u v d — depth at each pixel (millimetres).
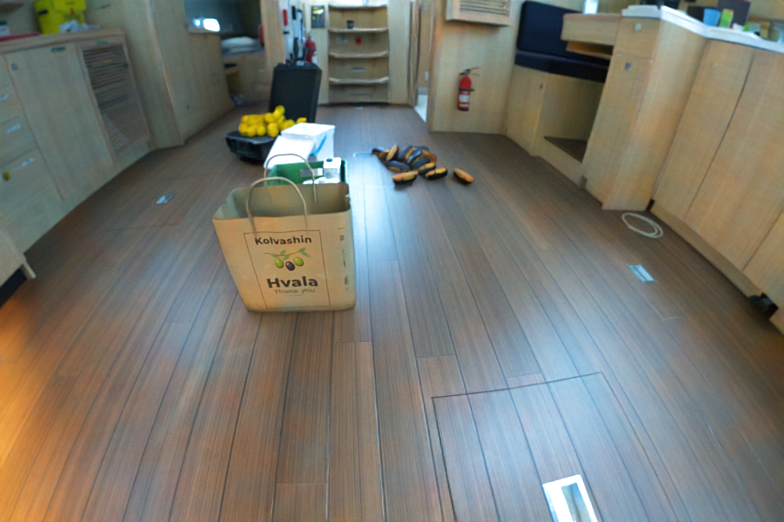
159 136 2052
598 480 490
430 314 846
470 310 858
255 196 787
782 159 667
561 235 1171
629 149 1175
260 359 719
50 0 1058
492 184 1523
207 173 1637
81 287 885
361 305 869
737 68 758
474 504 480
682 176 1124
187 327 783
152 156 1967
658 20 839
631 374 674
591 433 569
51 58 1035
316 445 566
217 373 680
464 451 560
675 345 734
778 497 366
